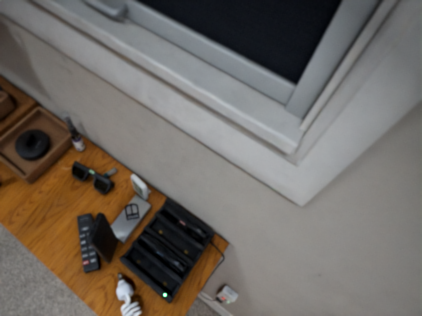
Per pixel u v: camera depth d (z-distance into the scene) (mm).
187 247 549
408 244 282
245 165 342
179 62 302
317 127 243
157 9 296
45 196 598
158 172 565
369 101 199
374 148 231
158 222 570
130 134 520
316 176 280
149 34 321
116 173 627
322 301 508
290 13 217
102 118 550
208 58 294
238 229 516
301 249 423
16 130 642
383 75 183
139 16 314
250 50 261
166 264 534
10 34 542
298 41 228
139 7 305
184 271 529
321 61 220
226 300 893
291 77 254
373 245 316
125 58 348
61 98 616
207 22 269
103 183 615
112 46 329
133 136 518
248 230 493
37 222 573
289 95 264
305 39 223
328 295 476
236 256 626
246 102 279
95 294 515
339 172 260
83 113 596
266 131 270
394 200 255
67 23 374
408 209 253
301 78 241
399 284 336
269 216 414
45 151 625
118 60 363
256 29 243
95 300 511
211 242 563
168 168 520
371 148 233
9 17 466
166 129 424
